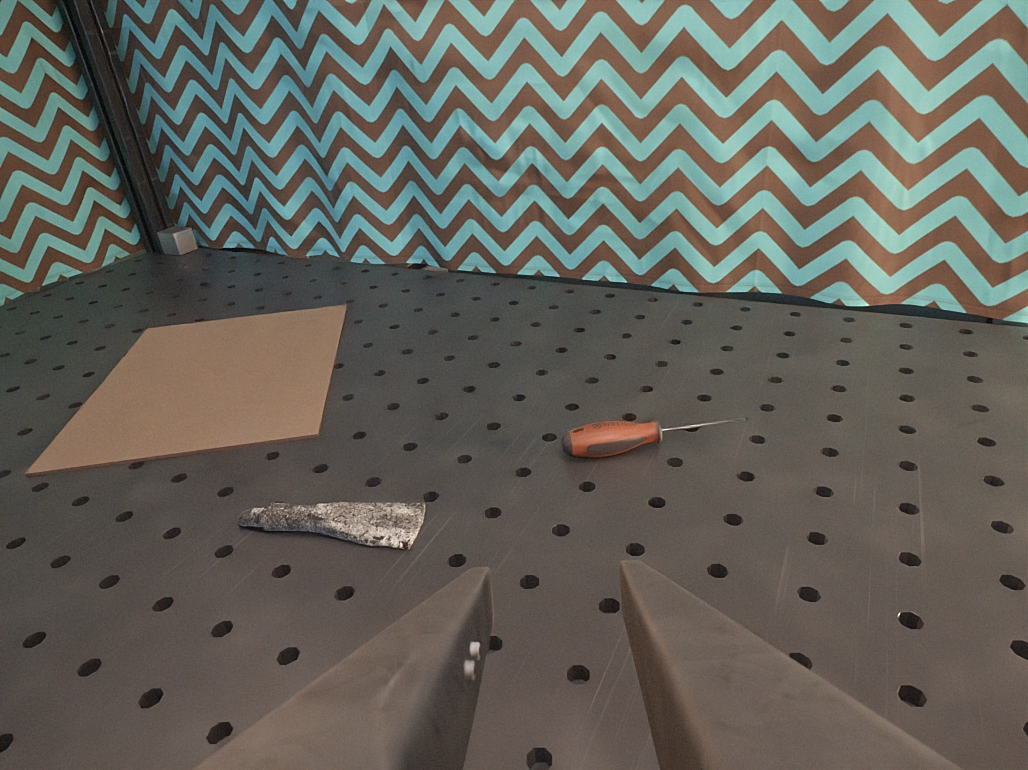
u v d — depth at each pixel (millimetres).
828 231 704
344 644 383
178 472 547
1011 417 524
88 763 332
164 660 383
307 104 903
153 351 754
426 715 70
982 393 556
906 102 623
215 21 900
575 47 725
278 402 629
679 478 490
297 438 575
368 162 901
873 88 623
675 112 706
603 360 659
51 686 374
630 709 335
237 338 767
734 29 653
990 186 629
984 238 650
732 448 517
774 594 390
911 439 509
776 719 61
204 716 350
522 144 804
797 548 421
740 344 666
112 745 339
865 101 631
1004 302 661
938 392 563
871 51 612
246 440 575
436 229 908
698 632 86
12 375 735
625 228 800
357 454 550
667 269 793
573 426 561
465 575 128
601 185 786
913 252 690
